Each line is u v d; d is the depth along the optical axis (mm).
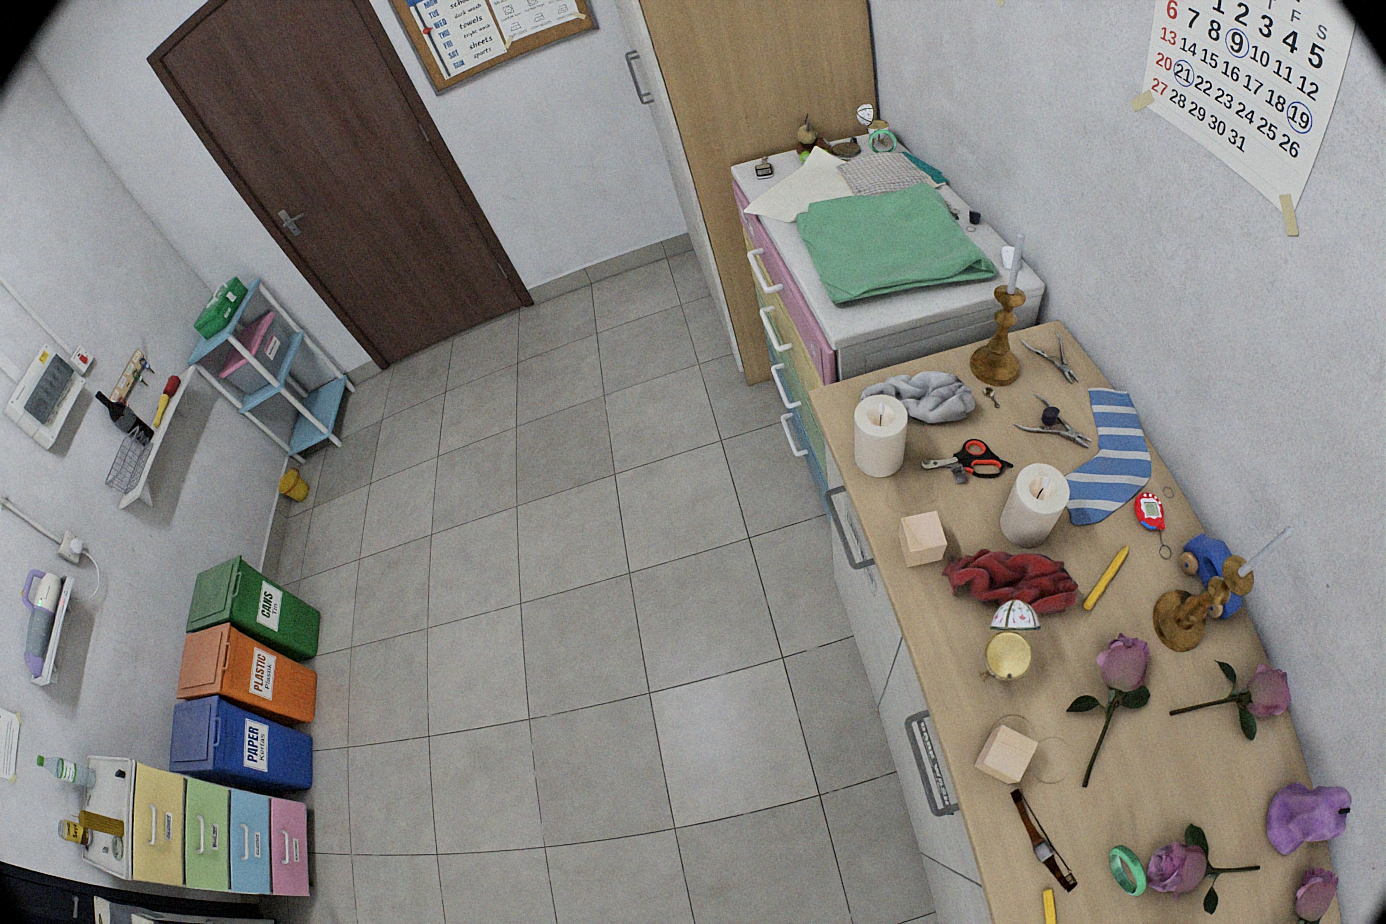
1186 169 467
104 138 1238
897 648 864
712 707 1528
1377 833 254
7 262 876
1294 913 310
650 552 1837
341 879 1420
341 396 2654
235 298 1924
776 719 1469
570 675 1673
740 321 1842
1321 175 272
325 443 2635
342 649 1920
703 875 1282
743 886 1245
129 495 1409
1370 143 193
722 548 1784
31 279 1007
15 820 597
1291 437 435
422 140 1918
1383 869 222
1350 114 200
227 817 1182
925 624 688
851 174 1170
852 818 1280
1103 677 562
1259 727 468
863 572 1009
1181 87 405
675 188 2286
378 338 2665
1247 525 545
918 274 909
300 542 2296
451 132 1928
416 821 1503
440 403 2519
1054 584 632
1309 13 179
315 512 2372
